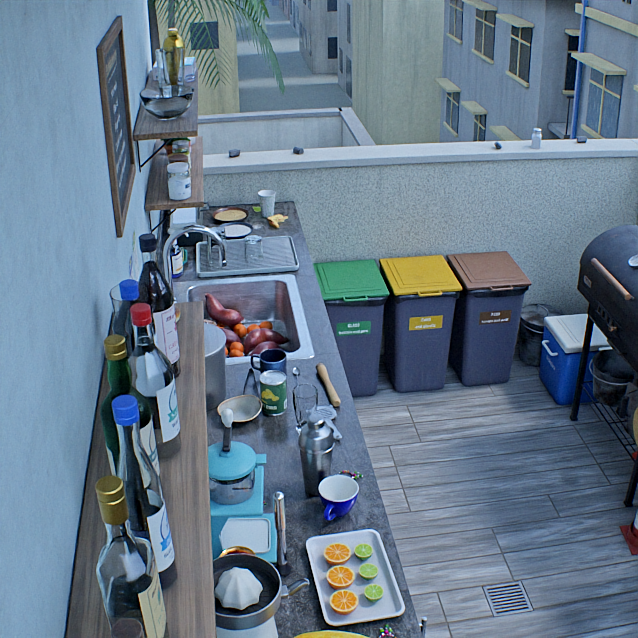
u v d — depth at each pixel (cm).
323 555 191.6
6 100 101.4
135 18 294.2
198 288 317.3
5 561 85.6
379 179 394.6
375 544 194.1
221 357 240.7
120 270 213.8
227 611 155.5
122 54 235.0
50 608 103.1
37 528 101.8
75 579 117.5
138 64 299.9
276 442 231.2
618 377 373.6
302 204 395.7
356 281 387.2
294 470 220.3
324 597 179.5
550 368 402.2
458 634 276.5
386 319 413.2
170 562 114.4
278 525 178.9
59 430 122.0
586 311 446.0
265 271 325.0
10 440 93.6
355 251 411.0
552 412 392.2
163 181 315.8
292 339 299.9
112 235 202.0
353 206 399.5
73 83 154.0
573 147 402.4
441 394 408.2
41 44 124.3
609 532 317.8
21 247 106.6
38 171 119.6
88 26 175.7
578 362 385.0
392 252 413.9
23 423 100.6
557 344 391.0
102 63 188.2
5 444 91.2
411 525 326.8
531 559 307.2
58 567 111.0
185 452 144.7
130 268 237.0
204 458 143.2
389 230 408.0
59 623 107.0
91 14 180.8
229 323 313.0
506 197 407.4
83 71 166.9
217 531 183.5
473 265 400.8
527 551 311.2
